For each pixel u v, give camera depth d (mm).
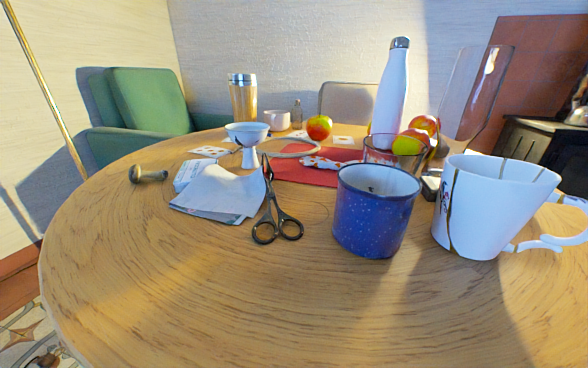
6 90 994
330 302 189
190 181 337
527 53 1292
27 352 778
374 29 1441
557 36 1231
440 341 163
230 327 168
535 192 184
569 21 1195
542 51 1272
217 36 1716
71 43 1190
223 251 239
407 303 189
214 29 1699
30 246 1140
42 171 1149
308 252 241
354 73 1581
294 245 250
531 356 155
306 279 209
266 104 1850
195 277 208
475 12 1283
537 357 155
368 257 231
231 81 616
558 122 1143
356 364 148
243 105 642
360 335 165
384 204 200
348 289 200
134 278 205
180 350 153
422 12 1343
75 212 297
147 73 1410
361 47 1502
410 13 1360
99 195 338
